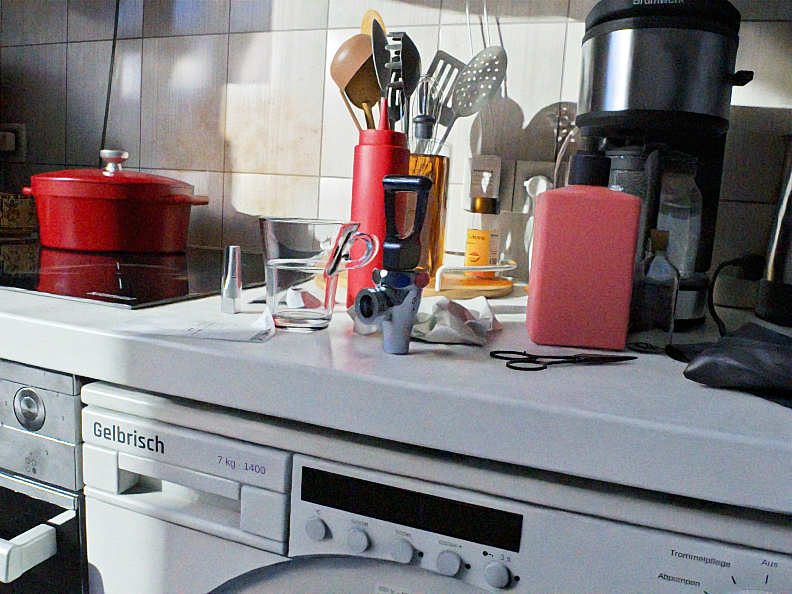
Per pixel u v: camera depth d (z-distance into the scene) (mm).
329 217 1090
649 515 362
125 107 1215
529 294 571
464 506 398
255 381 428
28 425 540
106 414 497
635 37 587
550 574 384
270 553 462
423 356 460
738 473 330
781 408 383
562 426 360
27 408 538
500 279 881
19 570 507
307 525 436
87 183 924
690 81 579
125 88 1210
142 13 1178
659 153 570
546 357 468
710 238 728
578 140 936
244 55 1112
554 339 517
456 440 383
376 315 434
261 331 504
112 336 469
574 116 934
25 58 1293
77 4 1230
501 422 372
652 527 364
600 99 619
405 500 411
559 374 434
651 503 363
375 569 446
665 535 359
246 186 1140
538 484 384
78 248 948
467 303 605
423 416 389
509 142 971
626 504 366
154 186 952
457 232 1015
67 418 522
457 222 1013
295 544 447
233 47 1118
